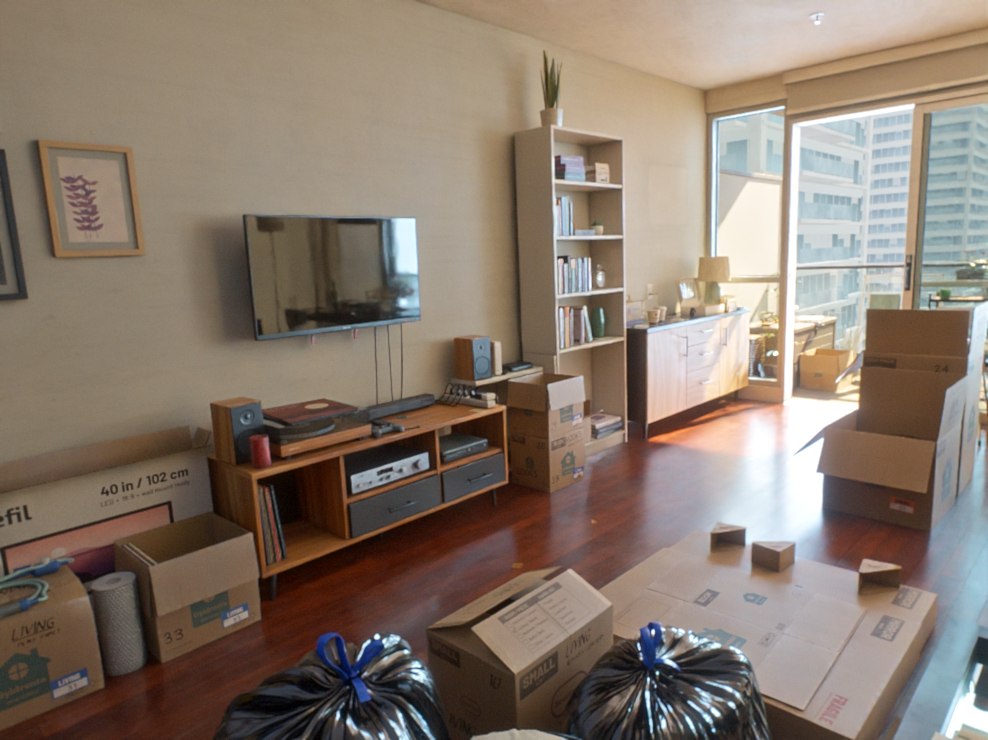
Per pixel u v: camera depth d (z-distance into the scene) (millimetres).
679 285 5301
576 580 1926
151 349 2645
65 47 2353
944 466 3069
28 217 2319
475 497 3673
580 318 4191
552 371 4010
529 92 4078
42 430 2403
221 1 2722
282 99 2946
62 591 2094
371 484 2913
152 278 2625
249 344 2934
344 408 2828
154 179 2599
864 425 3558
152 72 2561
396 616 2474
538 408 3627
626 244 4974
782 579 2397
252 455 2539
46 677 2007
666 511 3360
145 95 2550
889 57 4617
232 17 2759
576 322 4218
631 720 1400
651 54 4513
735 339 5448
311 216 2930
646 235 5160
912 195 4723
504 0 3455
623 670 1568
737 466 4004
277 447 2615
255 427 2638
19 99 2272
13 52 2249
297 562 2647
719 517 3256
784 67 4988
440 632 1779
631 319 4694
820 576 2408
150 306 2628
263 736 1224
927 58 4510
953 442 3160
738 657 1582
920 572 2633
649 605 2228
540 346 4072
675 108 5303
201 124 2707
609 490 3692
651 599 2266
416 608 2525
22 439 2362
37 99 2308
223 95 2760
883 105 4744
